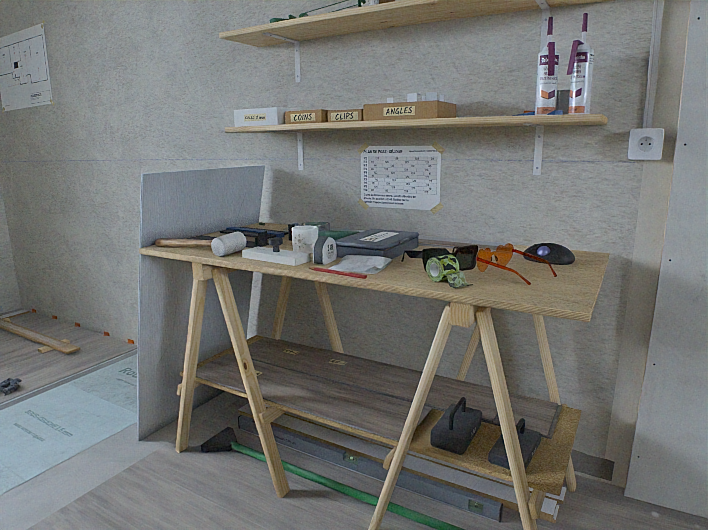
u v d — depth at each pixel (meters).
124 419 1.930
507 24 1.389
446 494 1.446
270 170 1.942
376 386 1.552
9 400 2.067
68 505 1.449
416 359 1.786
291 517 1.410
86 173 2.584
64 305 2.999
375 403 1.449
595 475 1.537
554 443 1.253
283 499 1.485
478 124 1.331
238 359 1.445
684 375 1.305
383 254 1.277
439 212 1.621
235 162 2.027
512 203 1.494
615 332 1.419
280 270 1.236
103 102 2.388
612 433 1.483
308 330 2.019
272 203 1.973
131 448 1.742
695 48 1.139
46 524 1.369
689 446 1.333
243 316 2.102
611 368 1.446
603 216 1.371
